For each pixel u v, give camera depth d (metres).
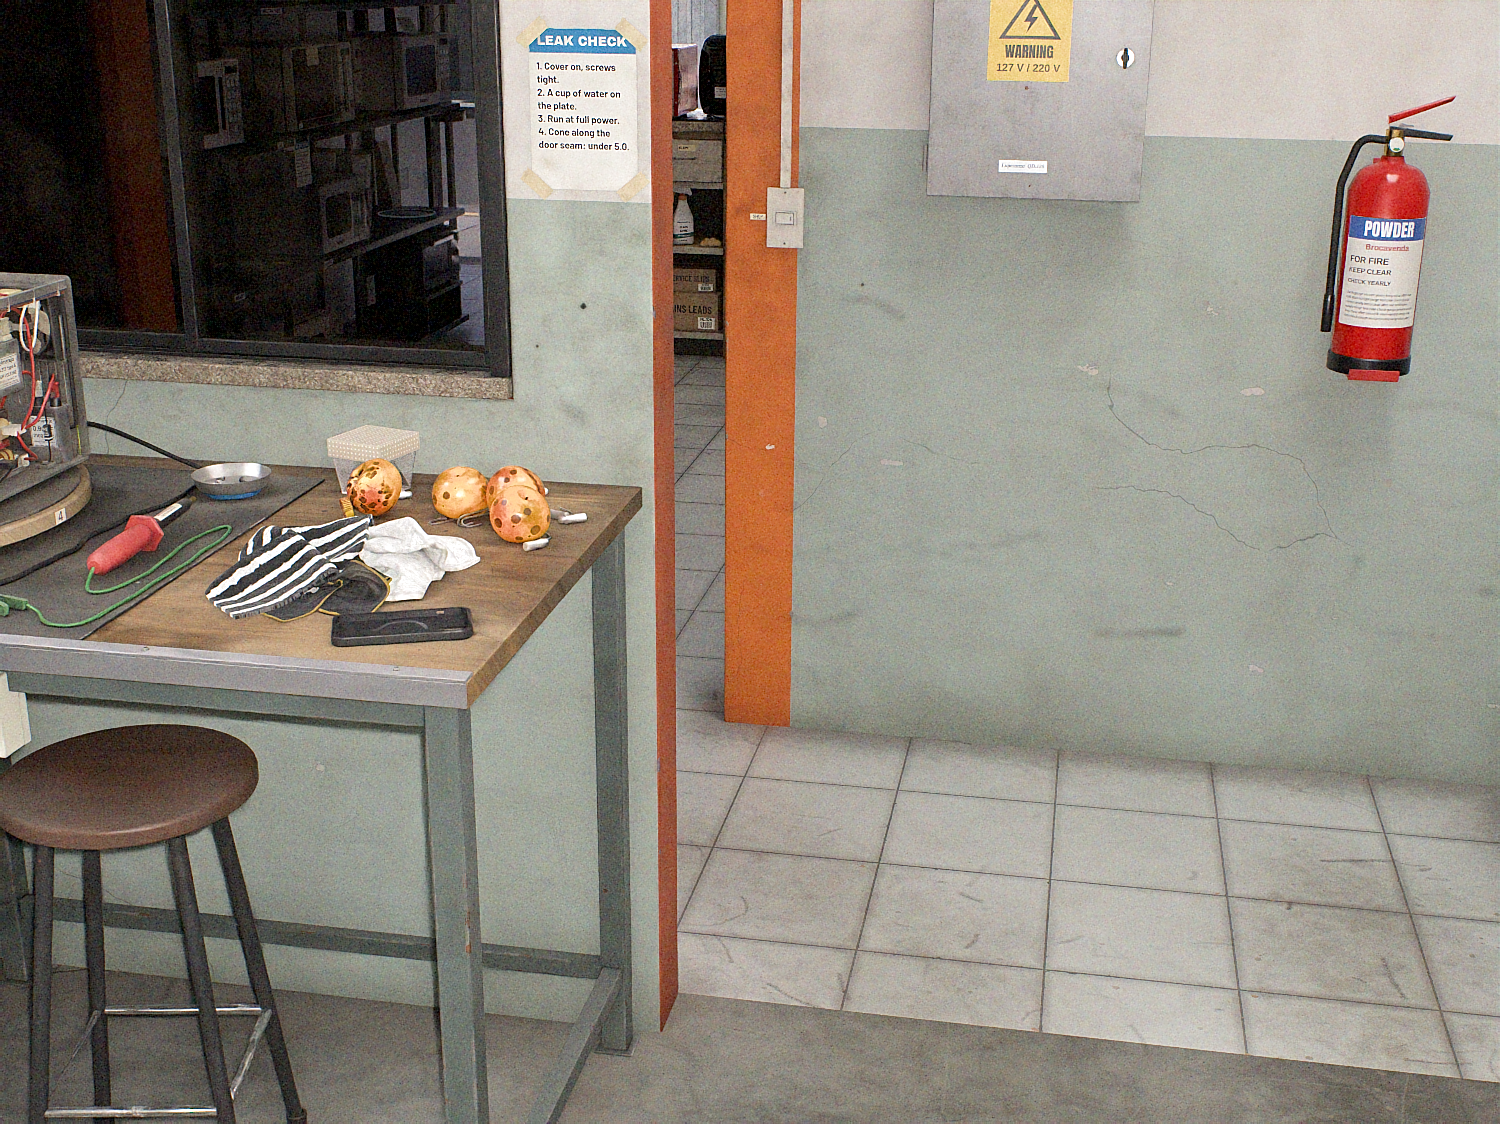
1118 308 3.561
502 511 2.276
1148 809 3.607
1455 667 3.664
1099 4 3.255
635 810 2.723
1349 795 3.677
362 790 2.800
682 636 4.504
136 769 2.274
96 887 2.418
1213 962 3.057
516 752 2.729
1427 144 3.362
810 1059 2.776
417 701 1.871
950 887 3.296
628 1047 2.795
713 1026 2.859
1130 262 3.528
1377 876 3.351
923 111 3.510
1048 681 3.834
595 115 2.401
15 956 2.945
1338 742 3.759
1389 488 3.575
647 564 2.593
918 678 3.886
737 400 3.763
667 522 2.639
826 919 3.181
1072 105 3.319
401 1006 2.905
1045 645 3.809
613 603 2.550
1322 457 3.580
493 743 2.732
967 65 3.330
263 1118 2.622
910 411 3.703
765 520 3.836
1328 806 3.628
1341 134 3.384
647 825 2.728
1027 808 3.607
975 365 3.648
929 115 3.371
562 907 2.801
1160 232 3.500
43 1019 2.251
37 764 2.282
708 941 3.106
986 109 3.349
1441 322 3.457
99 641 1.960
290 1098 2.572
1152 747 3.838
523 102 2.414
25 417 2.437
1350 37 3.328
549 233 2.465
